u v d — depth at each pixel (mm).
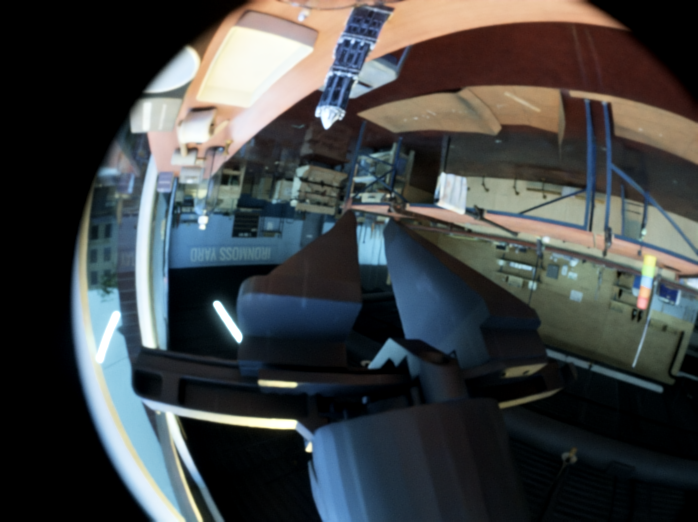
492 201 4289
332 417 85
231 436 2842
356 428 52
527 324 89
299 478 2617
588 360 8350
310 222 9894
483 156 3247
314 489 107
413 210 2240
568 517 2206
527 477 3142
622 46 493
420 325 110
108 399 169
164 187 704
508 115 1902
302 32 151
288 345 64
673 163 1324
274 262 8946
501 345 81
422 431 51
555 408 5171
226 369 58
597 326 5251
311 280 58
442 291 97
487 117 1993
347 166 4857
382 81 689
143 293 904
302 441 3317
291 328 62
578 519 2123
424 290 107
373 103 2073
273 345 62
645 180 2018
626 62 604
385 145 3404
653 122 996
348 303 59
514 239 4136
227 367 60
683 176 1395
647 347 4438
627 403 5229
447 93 1667
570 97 1278
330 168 5091
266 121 436
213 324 6268
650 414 4604
